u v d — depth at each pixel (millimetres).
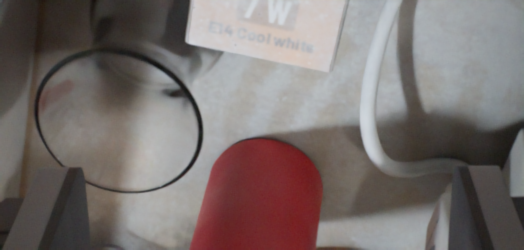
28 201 164
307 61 319
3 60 416
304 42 316
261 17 313
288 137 482
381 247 511
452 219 178
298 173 470
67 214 165
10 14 409
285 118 476
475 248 156
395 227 503
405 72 455
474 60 447
